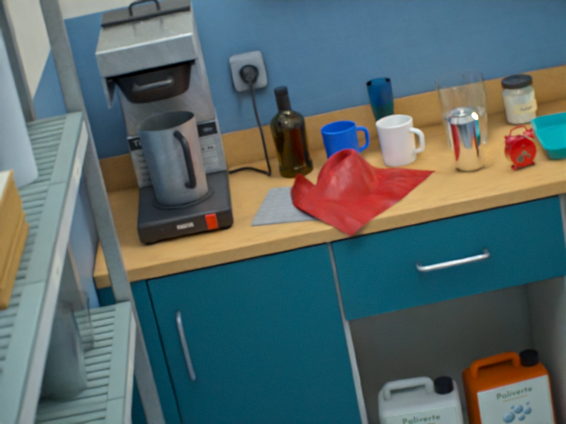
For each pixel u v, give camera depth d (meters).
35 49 2.622
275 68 3.153
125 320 2.434
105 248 2.475
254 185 3.069
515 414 3.136
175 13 2.908
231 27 3.111
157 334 2.821
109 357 2.309
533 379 3.116
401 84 3.189
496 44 3.173
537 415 3.147
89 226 2.872
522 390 3.118
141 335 2.550
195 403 2.883
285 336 2.845
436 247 2.801
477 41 3.167
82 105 2.381
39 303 1.630
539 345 3.353
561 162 2.851
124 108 2.979
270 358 2.860
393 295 2.831
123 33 2.826
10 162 2.031
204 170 2.920
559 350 3.094
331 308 2.831
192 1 3.084
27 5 2.630
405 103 3.194
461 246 2.805
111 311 2.493
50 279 1.735
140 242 2.879
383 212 2.781
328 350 2.864
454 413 3.080
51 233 1.842
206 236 2.840
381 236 2.784
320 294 2.818
